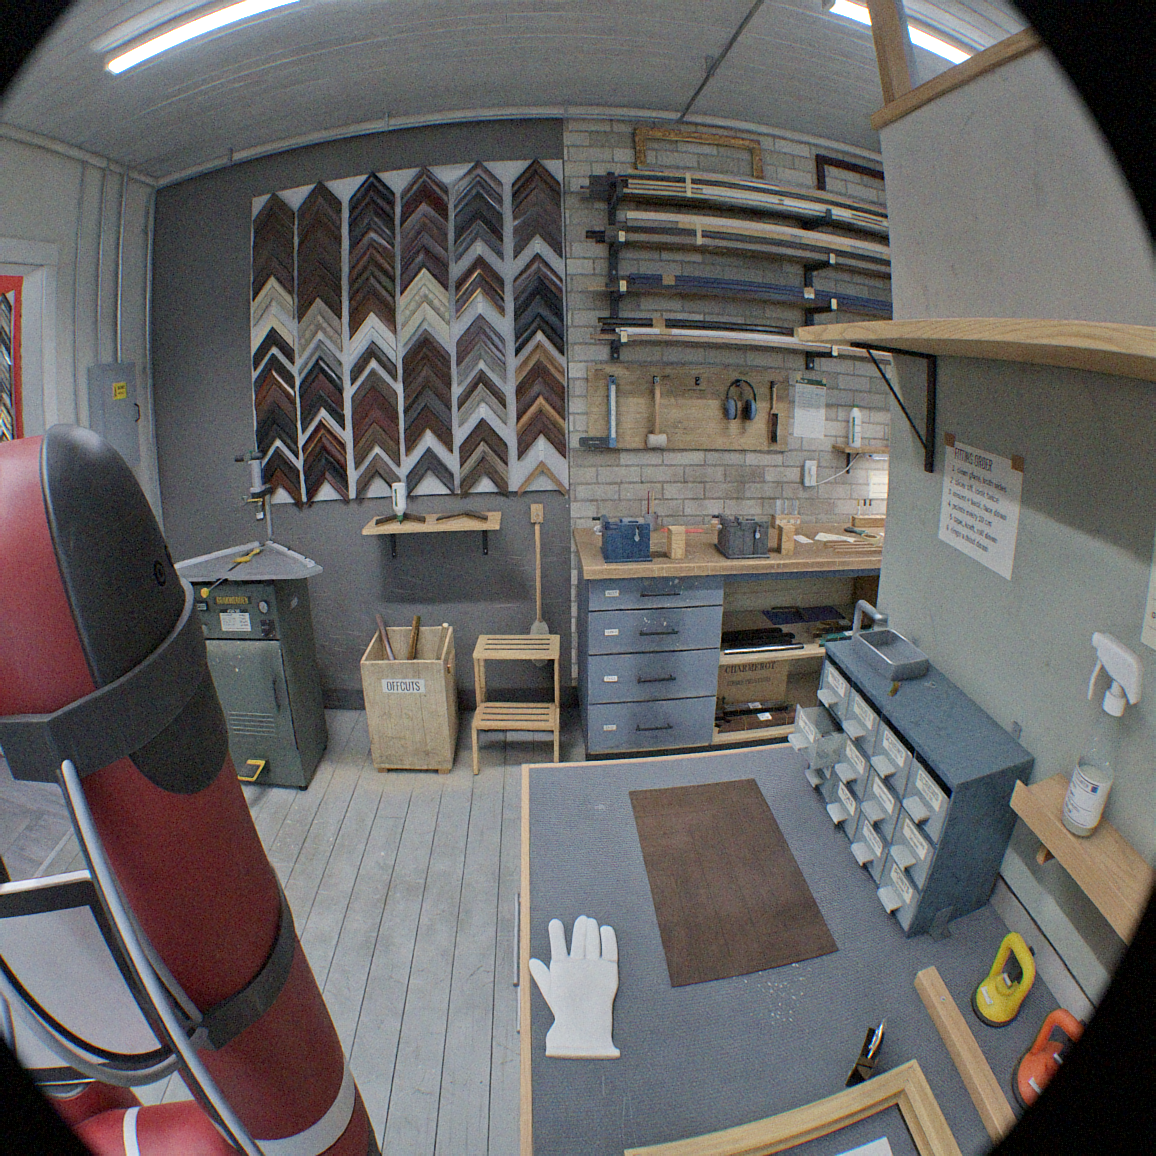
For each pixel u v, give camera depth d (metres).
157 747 0.168
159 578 0.182
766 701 2.983
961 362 0.793
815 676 3.287
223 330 2.859
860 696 0.943
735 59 1.978
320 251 2.761
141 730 0.160
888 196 0.951
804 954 0.702
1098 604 0.507
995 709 0.730
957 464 0.834
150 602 0.174
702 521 3.158
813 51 1.759
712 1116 0.503
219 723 0.213
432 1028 1.535
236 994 0.195
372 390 2.927
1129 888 0.340
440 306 2.844
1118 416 0.450
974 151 0.653
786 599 3.236
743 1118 0.493
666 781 1.129
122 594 0.162
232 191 2.678
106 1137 0.218
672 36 1.861
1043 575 0.625
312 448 2.993
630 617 2.607
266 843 2.268
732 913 0.799
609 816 1.043
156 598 0.178
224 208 2.698
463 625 3.258
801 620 3.058
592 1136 0.499
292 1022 0.226
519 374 2.941
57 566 0.144
